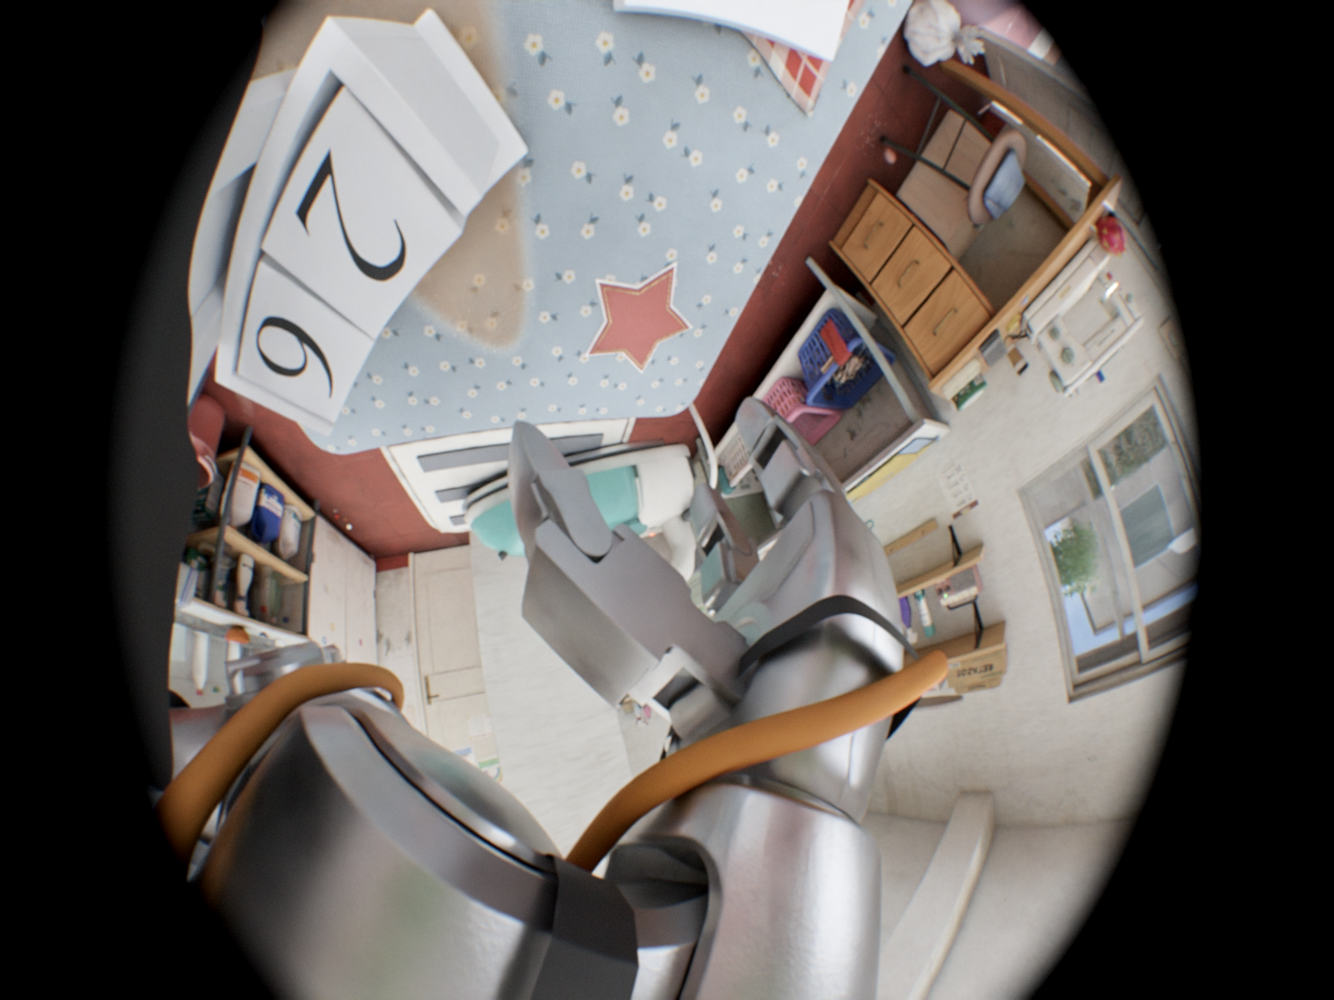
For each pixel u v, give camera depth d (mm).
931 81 337
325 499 1189
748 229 155
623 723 2201
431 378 170
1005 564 744
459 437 239
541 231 127
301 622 937
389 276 60
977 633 841
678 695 69
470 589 2210
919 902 475
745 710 51
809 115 92
